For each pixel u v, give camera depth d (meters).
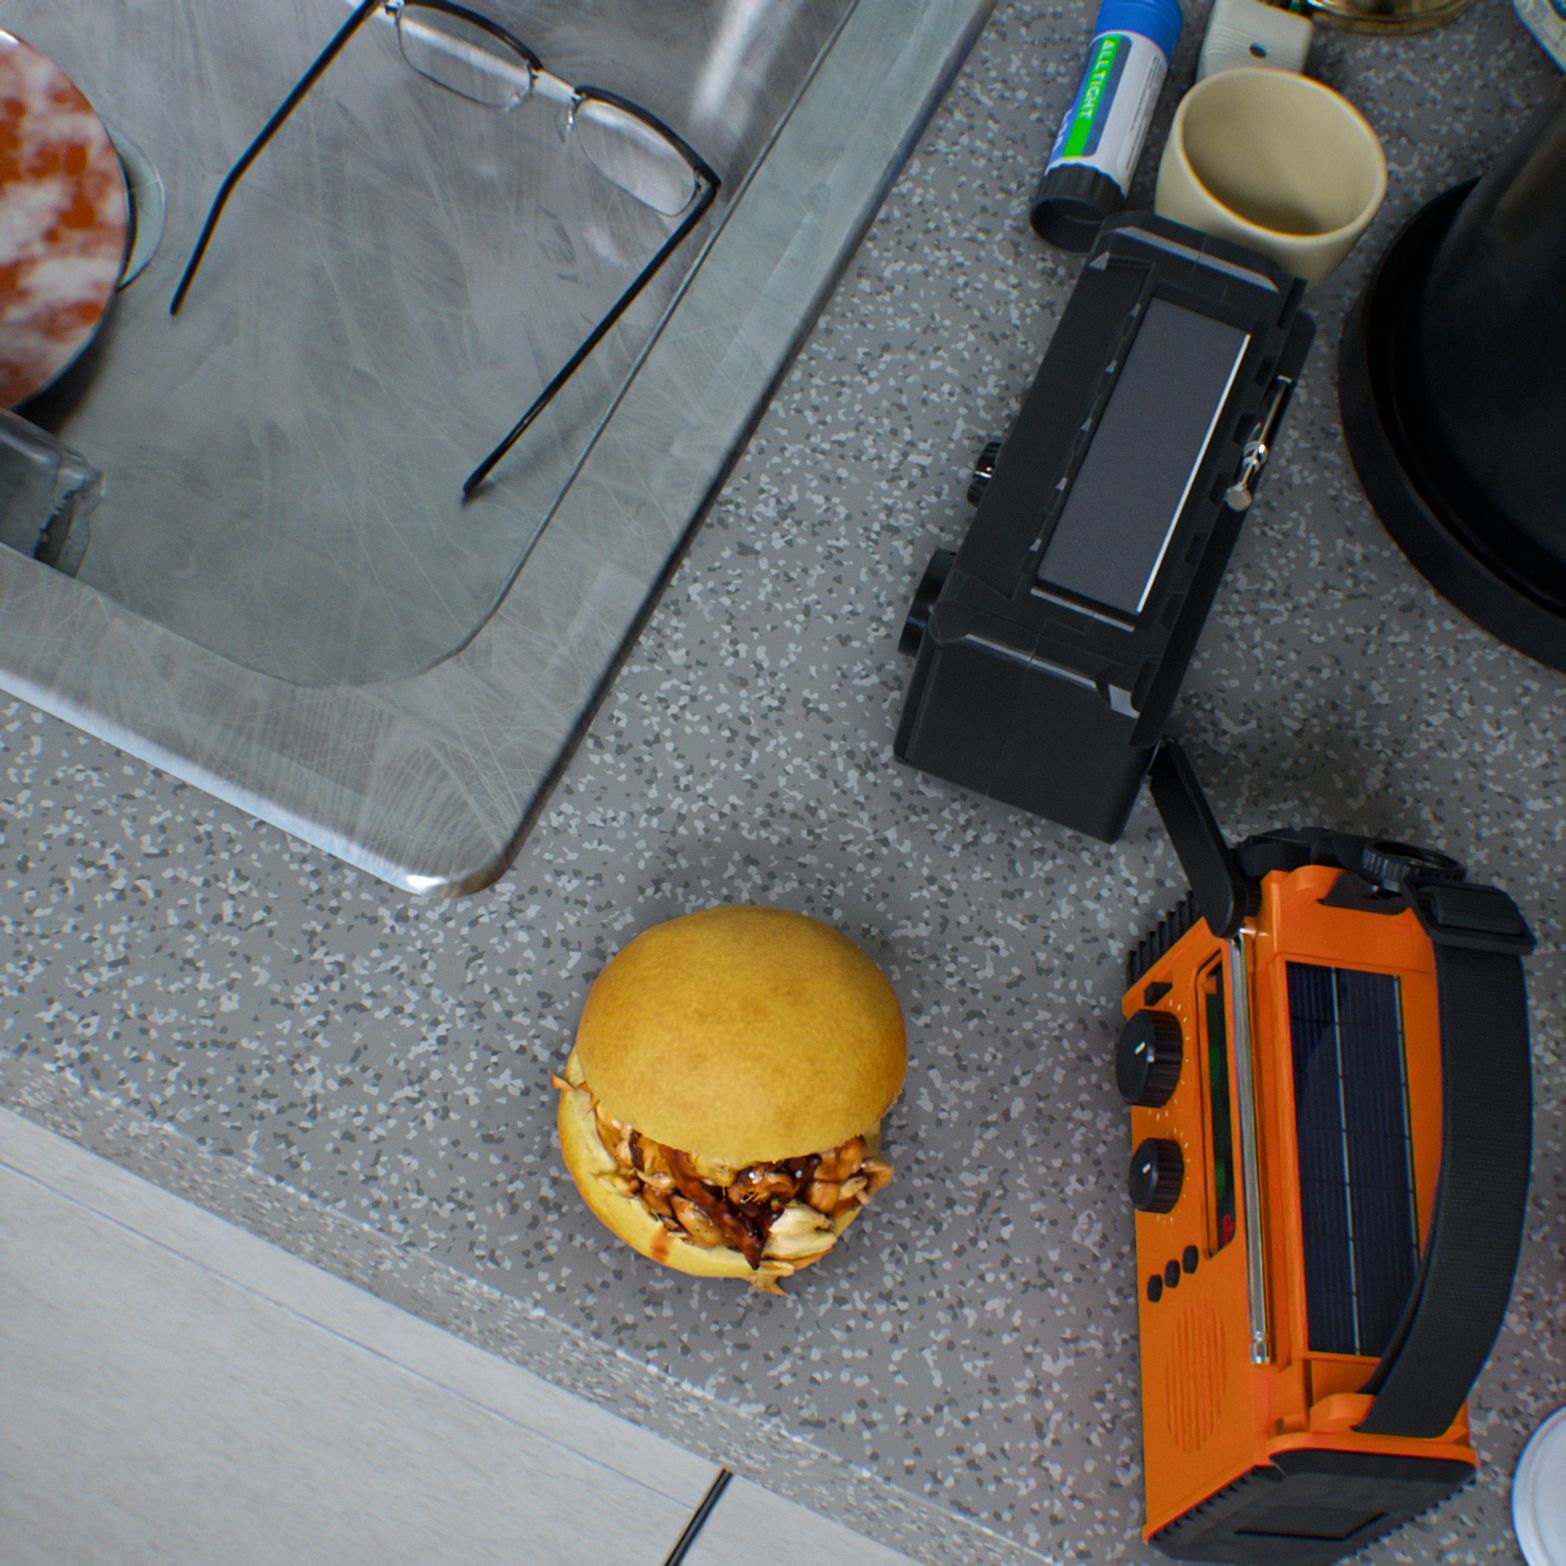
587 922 1.003
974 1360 0.966
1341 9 1.201
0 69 1.286
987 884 1.032
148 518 1.232
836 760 1.041
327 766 1.007
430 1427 1.160
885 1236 0.977
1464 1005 0.860
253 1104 0.960
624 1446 1.107
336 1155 0.958
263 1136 0.956
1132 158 1.137
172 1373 1.219
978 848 1.037
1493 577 1.087
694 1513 1.130
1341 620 1.097
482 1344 0.979
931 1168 0.989
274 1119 0.959
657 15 1.303
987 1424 0.958
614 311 1.267
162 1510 1.342
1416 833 1.068
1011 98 1.165
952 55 1.164
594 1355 0.955
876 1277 0.972
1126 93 1.142
